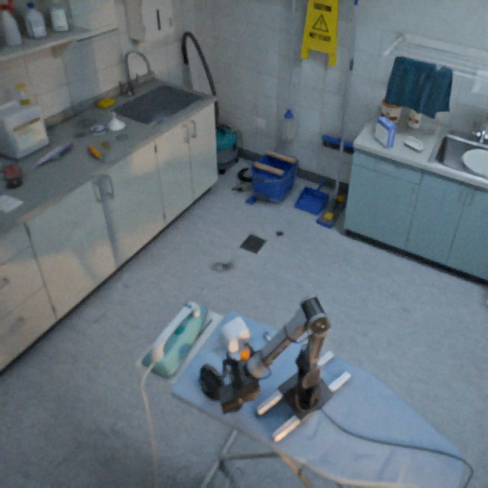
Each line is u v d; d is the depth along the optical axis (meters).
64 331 2.414
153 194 2.807
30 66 2.379
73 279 2.368
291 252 3.103
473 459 2.114
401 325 2.702
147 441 2.017
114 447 1.981
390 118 3.061
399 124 3.109
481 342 2.667
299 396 1.438
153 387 2.220
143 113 3.092
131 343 2.402
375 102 3.279
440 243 2.957
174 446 2.013
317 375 1.375
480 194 2.687
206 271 2.874
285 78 3.476
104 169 2.333
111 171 2.417
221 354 1.563
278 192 3.452
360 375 1.558
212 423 2.112
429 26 2.893
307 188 3.653
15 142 2.240
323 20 3.039
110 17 2.772
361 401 1.482
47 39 2.232
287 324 1.266
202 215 3.312
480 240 2.831
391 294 2.894
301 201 3.581
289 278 2.906
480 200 2.704
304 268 2.993
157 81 3.230
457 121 3.109
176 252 2.979
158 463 1.950
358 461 1.330
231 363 1.427
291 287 2.846
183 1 3.360
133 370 2.280
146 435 2.037
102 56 2.799
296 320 1.256
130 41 2.980
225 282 2.818
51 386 2.168
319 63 3.308
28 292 2.123
